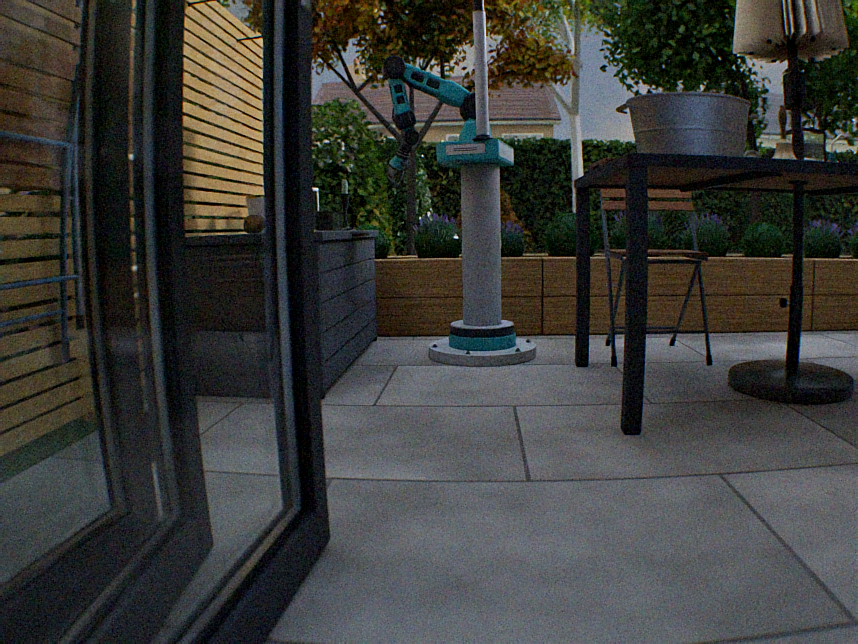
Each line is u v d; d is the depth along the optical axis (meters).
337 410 1.911
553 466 1.404
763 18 1.712
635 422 1.583
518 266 3.148
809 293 3.010
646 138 1.664
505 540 1.061
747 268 3.030
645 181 1.501
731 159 1.465
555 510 1.172
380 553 1.026
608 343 2.830
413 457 1.496
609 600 0.847
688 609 0.799
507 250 3.286
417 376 2.348
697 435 1.549
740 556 0.926
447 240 3.312
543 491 1.266
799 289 1.892
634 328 1.552
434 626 0.811
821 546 0.914
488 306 2.612
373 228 3.426
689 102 1.566
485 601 0.870
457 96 2.534
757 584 0.835
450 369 2.454
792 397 1.760
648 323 3.120
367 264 2.875
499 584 0.916
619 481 1.292
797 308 1.901
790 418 1.621
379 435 1.667
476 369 2.442
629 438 1.565
